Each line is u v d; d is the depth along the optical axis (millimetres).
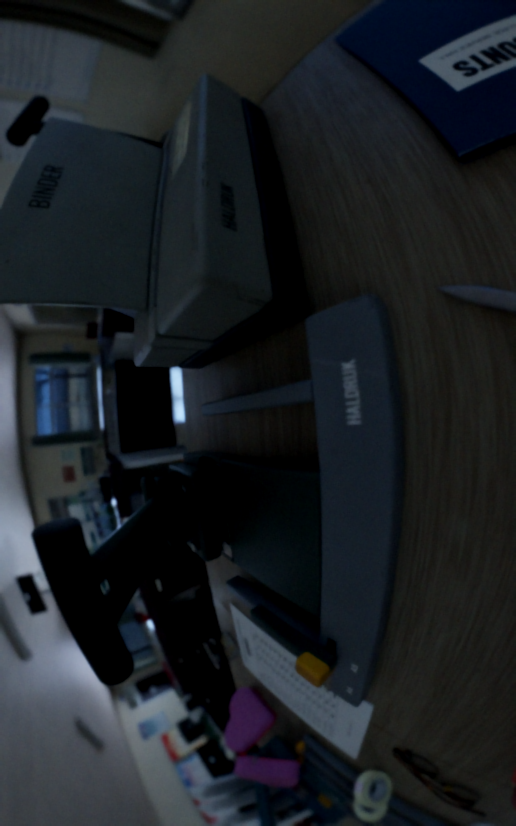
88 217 155
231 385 290
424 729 87
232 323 182
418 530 128
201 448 376
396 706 116
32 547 3255
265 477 207
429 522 122
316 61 97
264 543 217
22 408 3859
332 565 153
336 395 144
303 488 173
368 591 128
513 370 80
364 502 133
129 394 2103
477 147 52
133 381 2131
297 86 129
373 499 128
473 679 75
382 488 123
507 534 82
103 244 170
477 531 97
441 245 97
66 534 96
